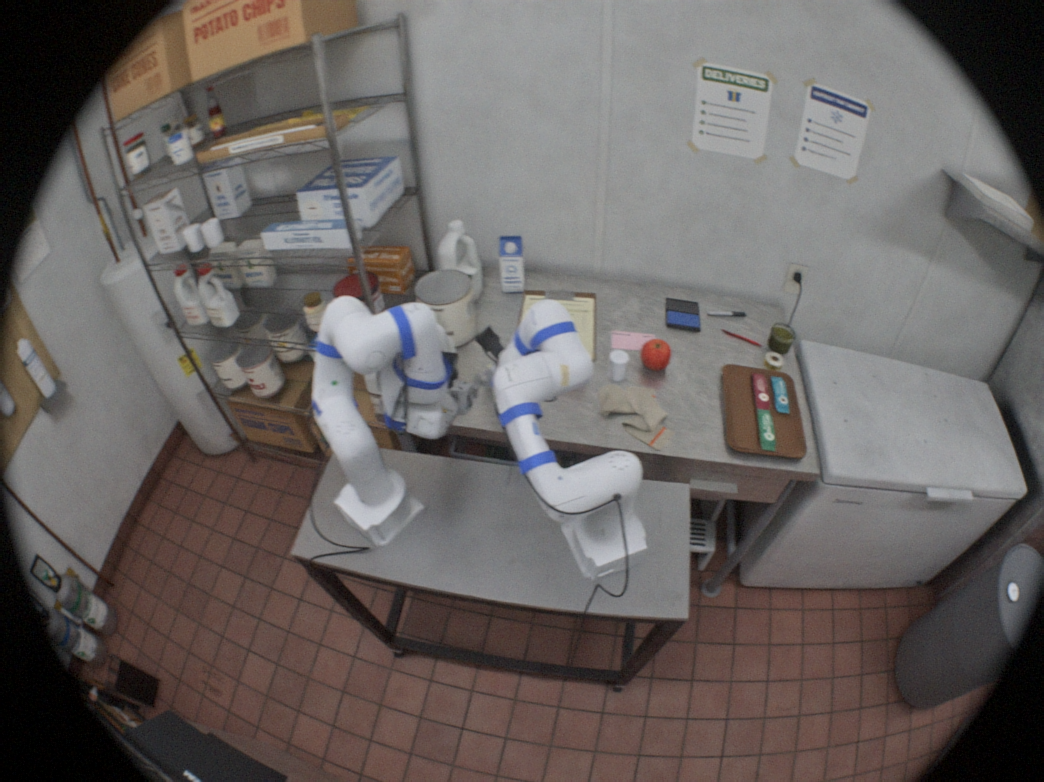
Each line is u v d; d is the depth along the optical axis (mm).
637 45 1045
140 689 1246
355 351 720
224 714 1375
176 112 1297
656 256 1552
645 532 1005
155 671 1428
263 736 1346
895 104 911
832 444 1227
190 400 1959
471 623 1751
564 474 768
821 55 900
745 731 1389
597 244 1563
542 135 1315
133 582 1712
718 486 1208
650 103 1172
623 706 1514
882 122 975
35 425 1227
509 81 1196
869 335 1545
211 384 2009
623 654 1469
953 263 1202
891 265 1313
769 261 1457
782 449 1159
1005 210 787
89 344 1556
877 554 1453
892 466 1161
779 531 1476
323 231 1200
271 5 712
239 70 1182
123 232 1634
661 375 1342
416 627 1733
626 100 1181
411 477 1105
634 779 1311
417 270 1746
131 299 1483
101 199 1314
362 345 720
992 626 898
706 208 1381
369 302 1303
